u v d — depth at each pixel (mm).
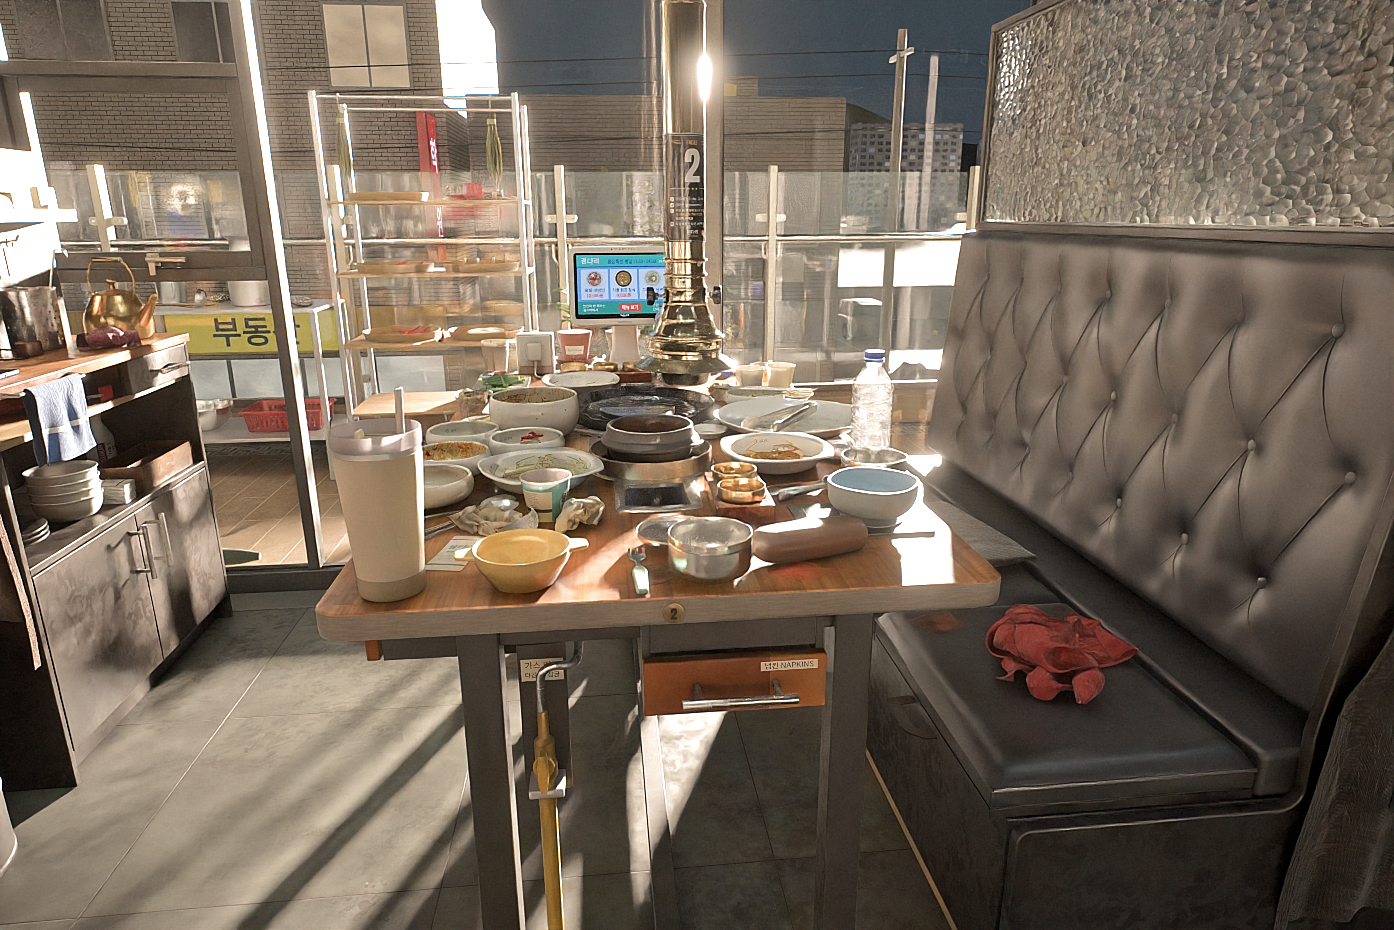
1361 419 1127
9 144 2276
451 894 1498
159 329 3999
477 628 966
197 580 2331
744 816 1688
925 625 1515
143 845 1618
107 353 1969
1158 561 1518
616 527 1203
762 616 1001
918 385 4868
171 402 2341
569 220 4430
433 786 1781
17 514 1968
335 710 2055
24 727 1734
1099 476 1703
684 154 1891
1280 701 1284
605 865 1563
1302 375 1235
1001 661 1401
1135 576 1569
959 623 1529
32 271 2134
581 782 1791
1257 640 1287
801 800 1733
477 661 1043
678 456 1451
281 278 2455
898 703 1409
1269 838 1174
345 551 3026
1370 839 1124
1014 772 1139
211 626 2478
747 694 1039
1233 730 1219
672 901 1414
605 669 2235
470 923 1436
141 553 2058
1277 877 1196
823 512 1251
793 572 1048
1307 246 1264
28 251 2122
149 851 1602
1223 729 1235
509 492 1356
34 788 1773
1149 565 1539
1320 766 1148
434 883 1522
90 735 1899
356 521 941
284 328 2482
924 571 1051
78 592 1810
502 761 1086
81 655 1813
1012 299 2112
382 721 2010
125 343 2057
